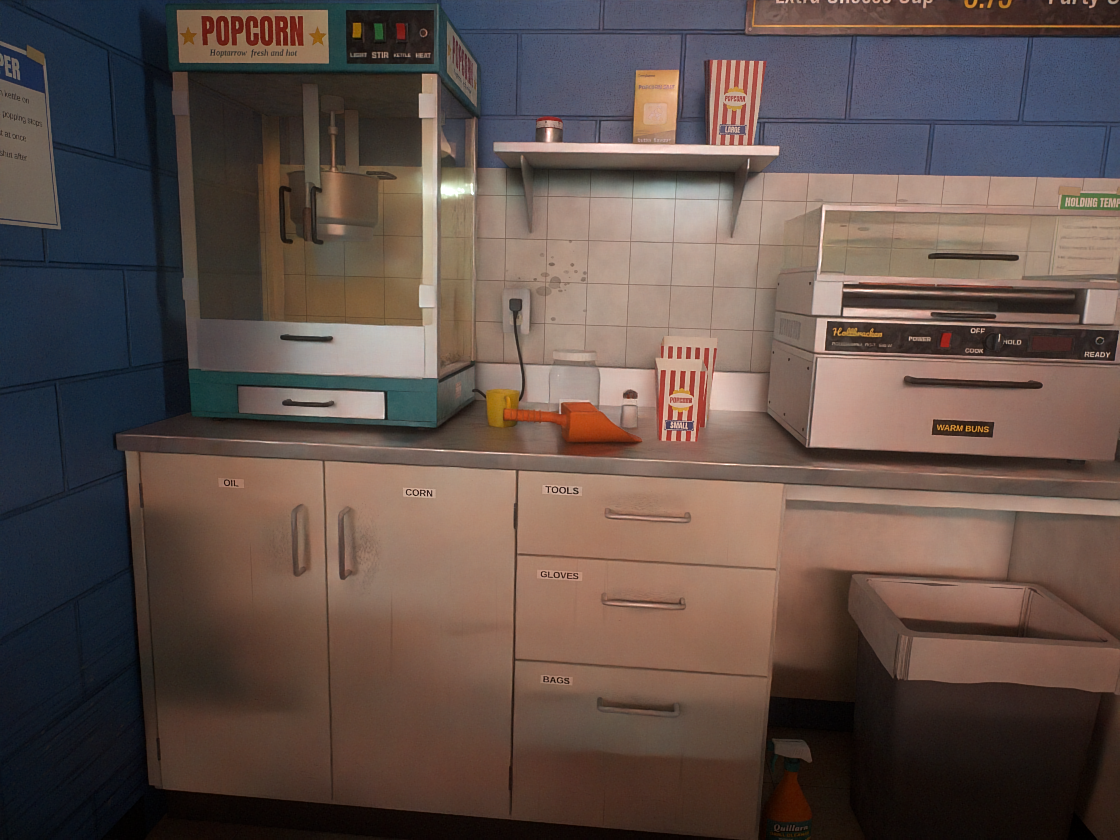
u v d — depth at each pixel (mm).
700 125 1894
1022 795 1531
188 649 1575
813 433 1448
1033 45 1799
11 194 1221
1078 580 1692
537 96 1916
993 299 1472
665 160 1754
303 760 1595
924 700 1504
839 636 2067
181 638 1572
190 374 1594
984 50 1810
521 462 1420
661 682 1495
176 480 1513
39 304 1292
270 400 1583
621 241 1950
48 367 1318
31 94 1252
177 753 1619
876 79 1841
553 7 1878
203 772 1621
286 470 1489
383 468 1471
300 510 1484
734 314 1956
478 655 1520
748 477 1387
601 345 1999
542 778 1553
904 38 1820
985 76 1819
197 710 1597
